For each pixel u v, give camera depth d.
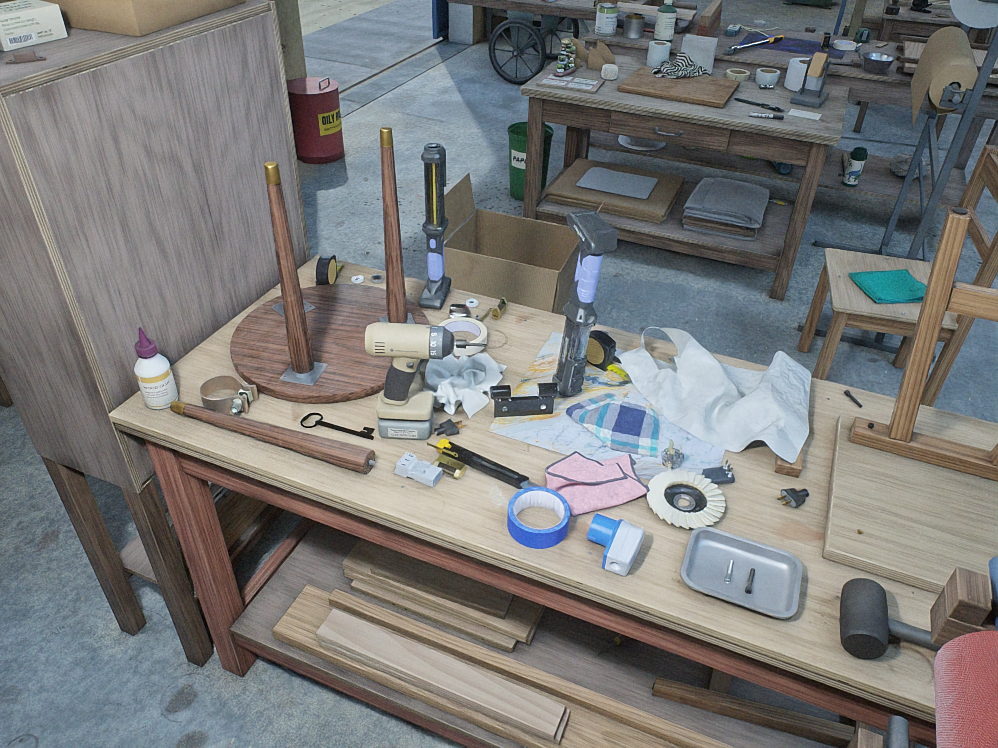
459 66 6.078
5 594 2.039
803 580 1.116
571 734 1.544
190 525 1.538
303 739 1.752
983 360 3.036
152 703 1.810
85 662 1.889
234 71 1.456
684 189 3.794
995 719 0.630
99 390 1.351
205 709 1.802
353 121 5.007
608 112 3.203
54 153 1.151
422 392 1.337
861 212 4.109
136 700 1.814
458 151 4.642
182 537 1.581
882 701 1.000
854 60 3.567
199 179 1.444
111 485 2.365
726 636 1.045
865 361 3.007
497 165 4.484
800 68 3.256
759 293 3.401
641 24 3.816
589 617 1.210
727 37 3.912
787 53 3.695
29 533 2.206
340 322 1.580
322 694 1.840
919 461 1.291
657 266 3.571
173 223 1.411
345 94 5.443
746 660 1.120
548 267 3.350
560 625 1.781
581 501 1.205
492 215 3.305
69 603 2.022
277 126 1.615
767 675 1.120
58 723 1.765
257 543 2.200
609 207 3.530
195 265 1.493
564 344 1.387
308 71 5.857
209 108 1.421
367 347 1.225
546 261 3.337
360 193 4.120
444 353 1.227
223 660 1.853
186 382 1.443
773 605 1.077
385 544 1.323
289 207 1.726
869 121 5.299
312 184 4.196
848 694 1.074
